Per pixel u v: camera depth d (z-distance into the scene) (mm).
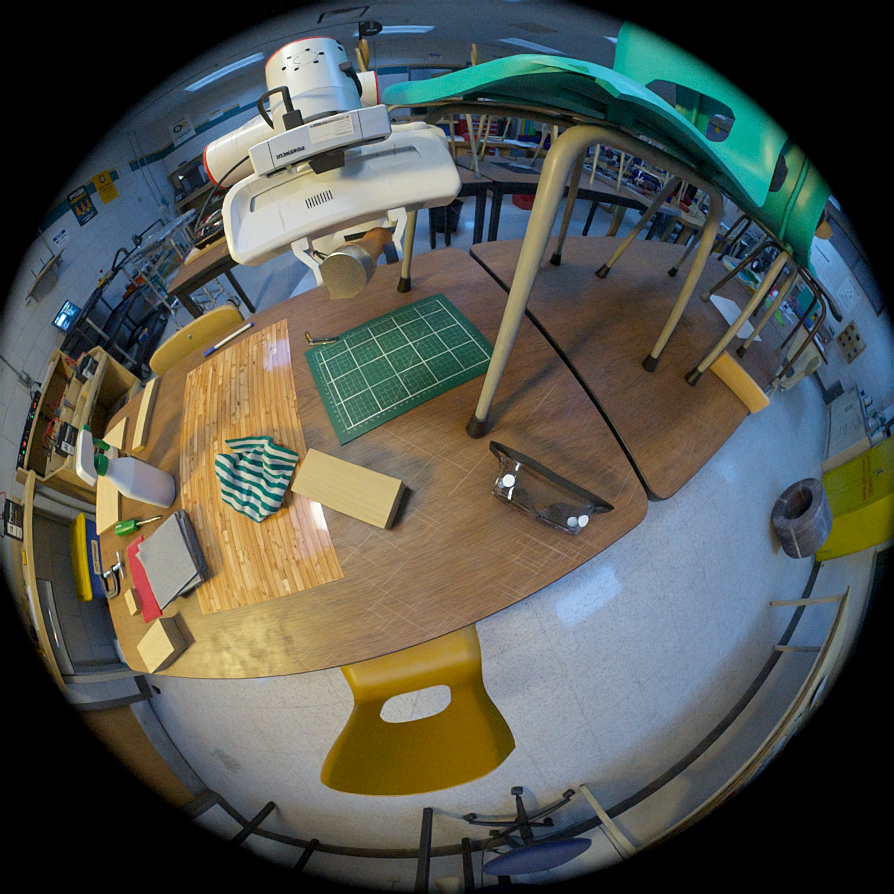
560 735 656
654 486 359
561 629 875
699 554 944
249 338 480
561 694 753
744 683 513
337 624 292
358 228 577
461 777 188
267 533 334
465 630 565
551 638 863
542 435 393
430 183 154
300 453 381
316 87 65
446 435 393
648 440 389
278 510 348
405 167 142
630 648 808
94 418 926
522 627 888
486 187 902
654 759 448
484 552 331
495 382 298
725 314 570
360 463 377
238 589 298
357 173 137
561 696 749
